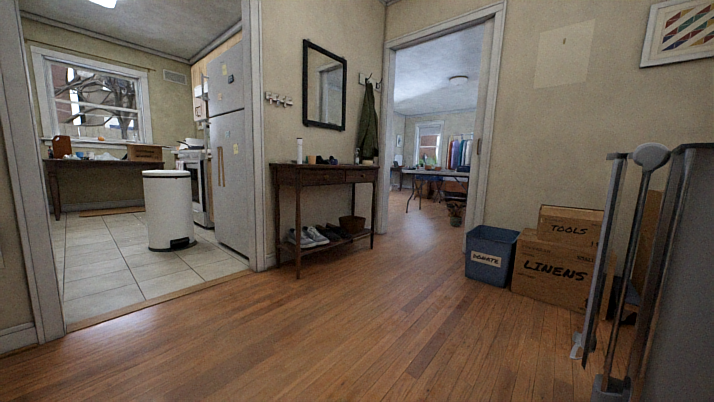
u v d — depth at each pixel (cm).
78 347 103.4
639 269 139.3
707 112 134.0
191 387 87.0
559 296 146.3
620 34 152.1
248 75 160.9
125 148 385.2
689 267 50.7
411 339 114.7
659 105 144.6
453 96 601.3
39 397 81.6
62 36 327.1
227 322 122.4
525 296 157.0
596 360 105.6
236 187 197.1
